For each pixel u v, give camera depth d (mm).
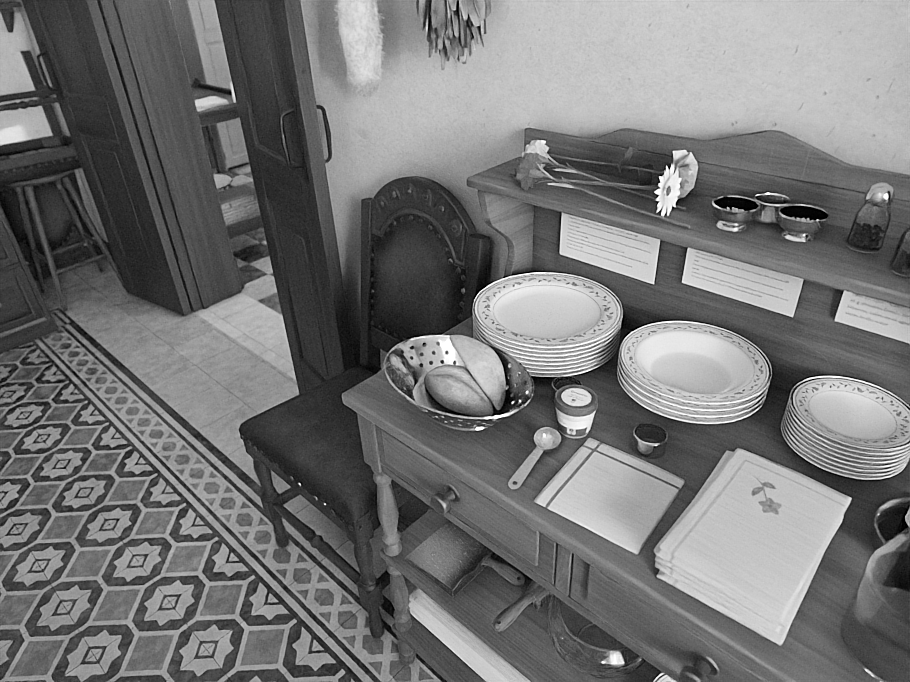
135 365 2639
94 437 2265
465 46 1130
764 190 938
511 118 1246
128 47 2396
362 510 1338
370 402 1070
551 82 1151
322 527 1875
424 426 1012
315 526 1879
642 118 1060
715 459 922
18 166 2677
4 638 1619
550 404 1044
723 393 932
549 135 1158
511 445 966
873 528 797
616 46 1039
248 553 1808
